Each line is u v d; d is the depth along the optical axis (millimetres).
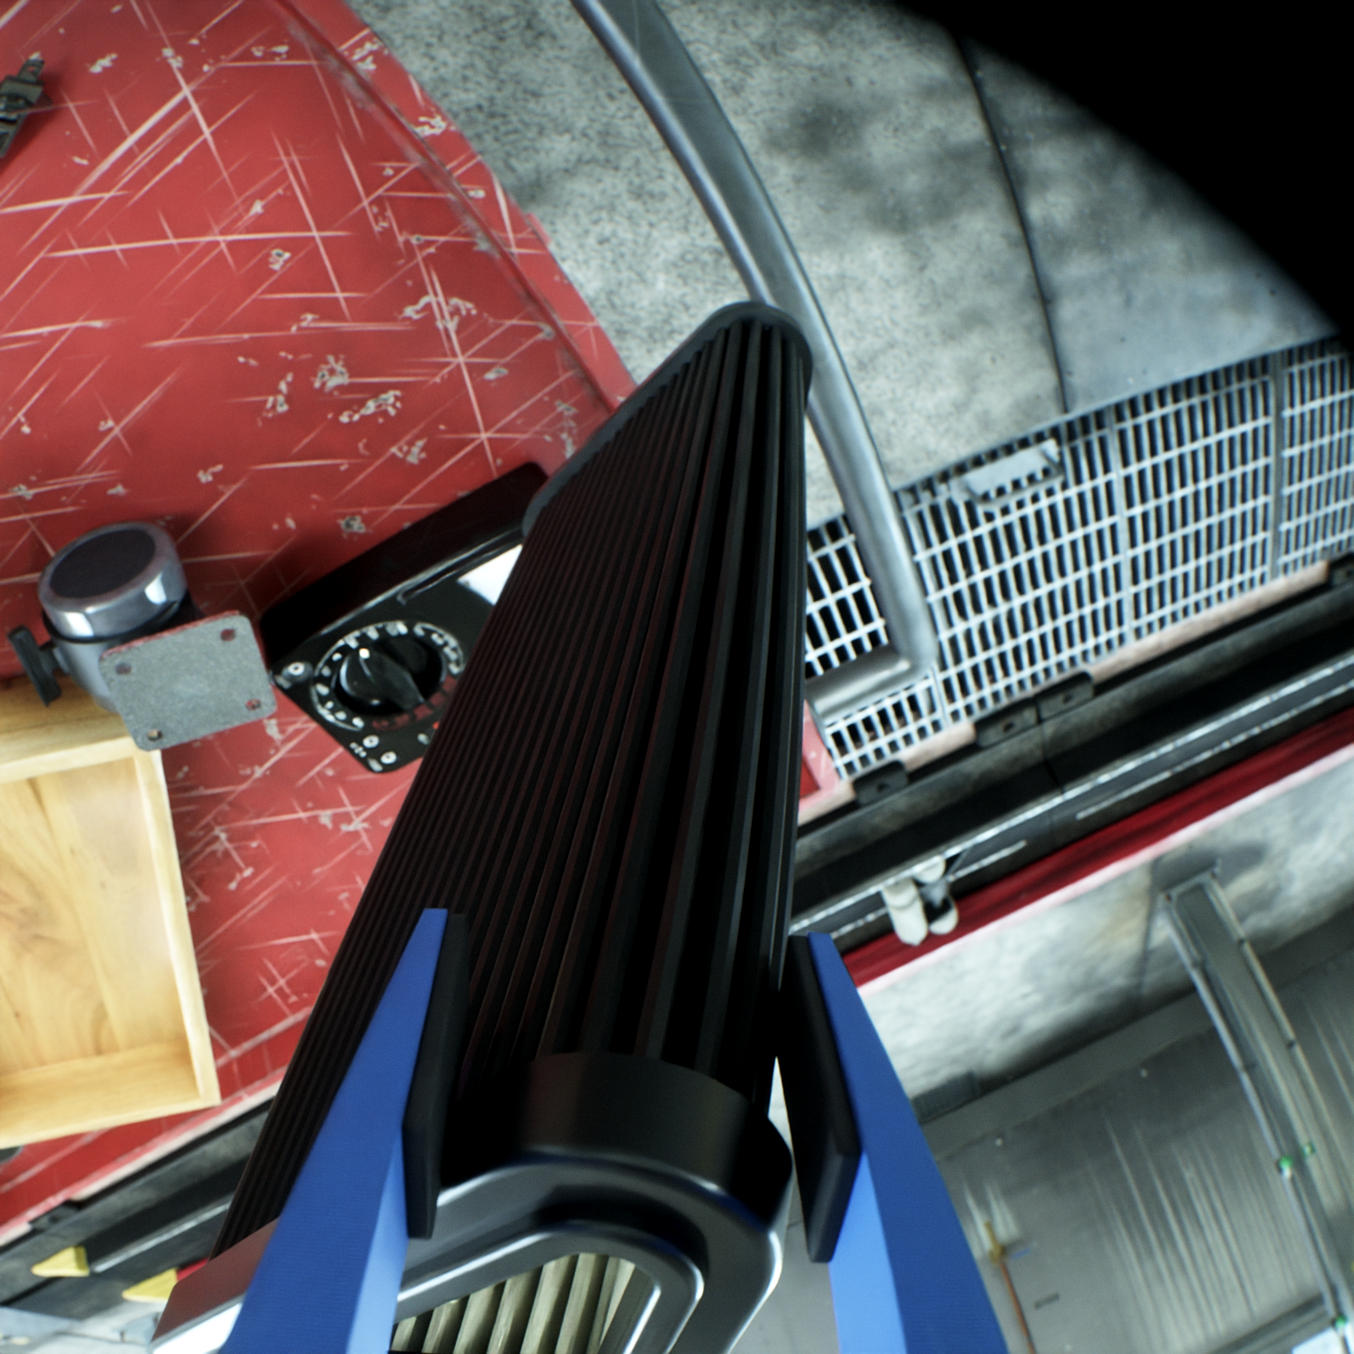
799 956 104
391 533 399
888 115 692
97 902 547
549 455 376
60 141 215
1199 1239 3188
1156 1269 3259
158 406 321
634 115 718
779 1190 94
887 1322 73
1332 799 2219
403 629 408
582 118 721
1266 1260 3026
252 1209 163
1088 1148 3483
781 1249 94
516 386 343
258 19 188
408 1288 112
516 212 251
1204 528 1305
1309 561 1361
